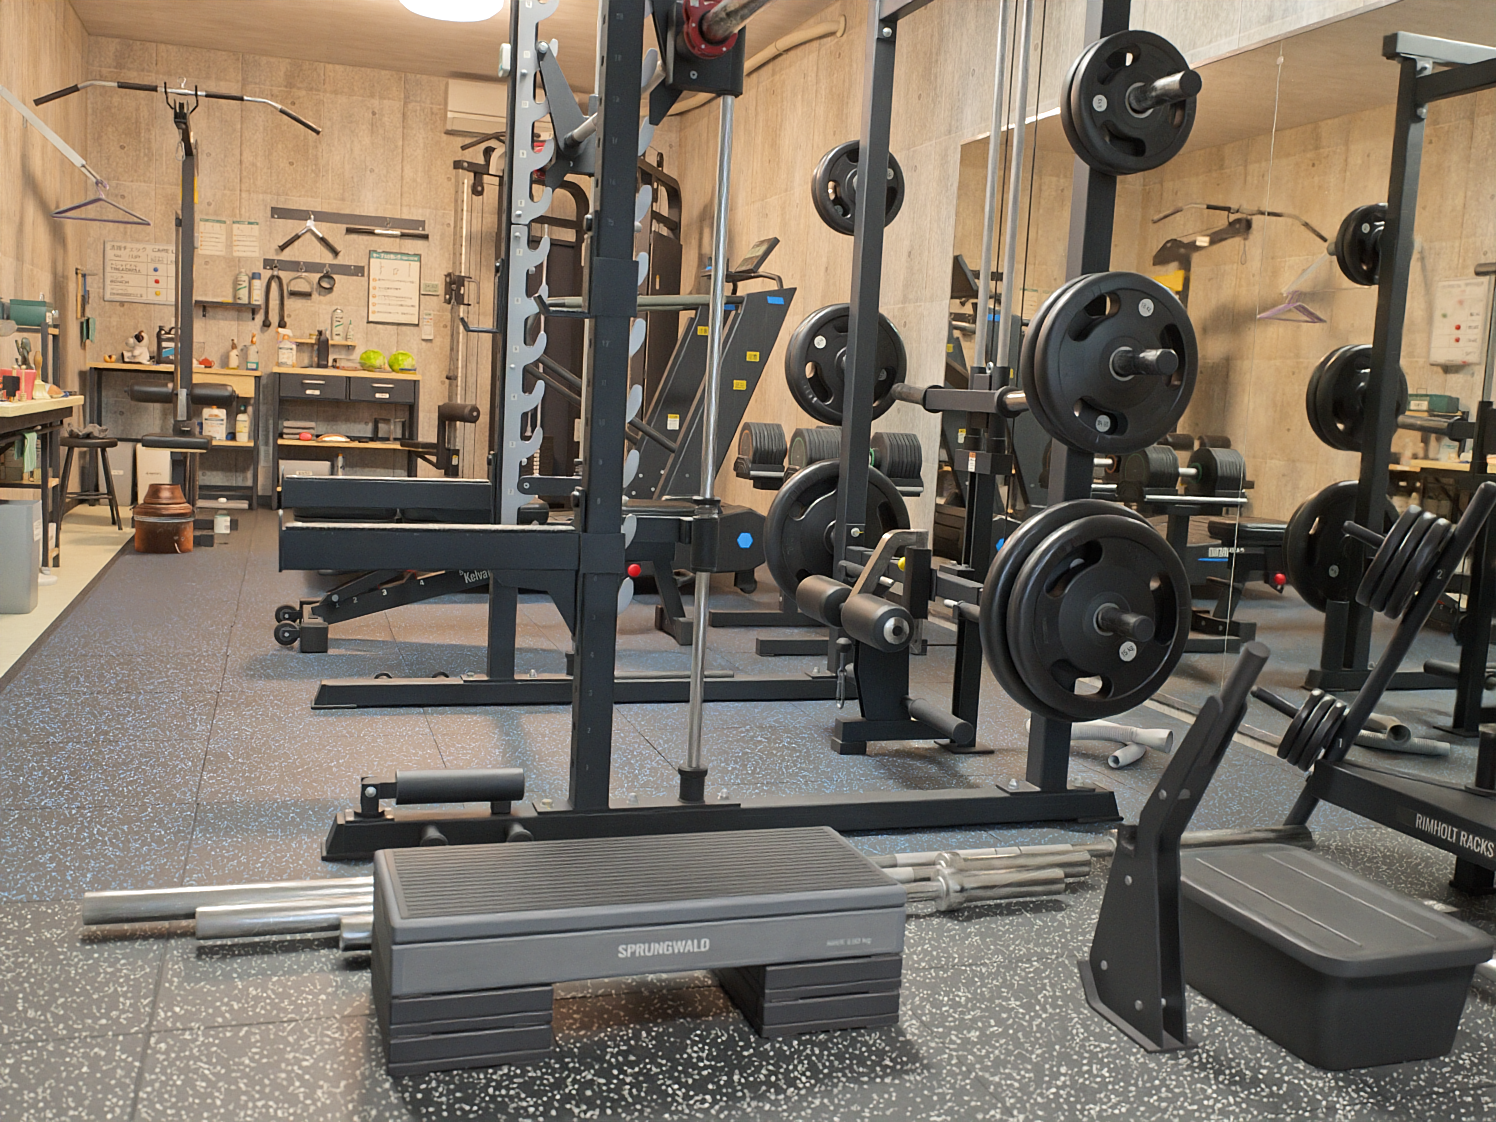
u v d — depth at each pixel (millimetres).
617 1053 1798
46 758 2967
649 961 1788
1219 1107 1743
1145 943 1919
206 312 8479
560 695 3728
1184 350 2720
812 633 5090
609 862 1927
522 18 3461
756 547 5852
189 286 6989
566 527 2540
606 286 2471
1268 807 3119
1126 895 1964
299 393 8330
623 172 2462
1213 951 2047
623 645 4645
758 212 7647
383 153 8680
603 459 2515
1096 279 2642
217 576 5656
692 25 2337
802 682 3941
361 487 3509
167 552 6235
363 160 8649
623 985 2004
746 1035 1869
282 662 4074
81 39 7850
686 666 4351
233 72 8358
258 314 8572
